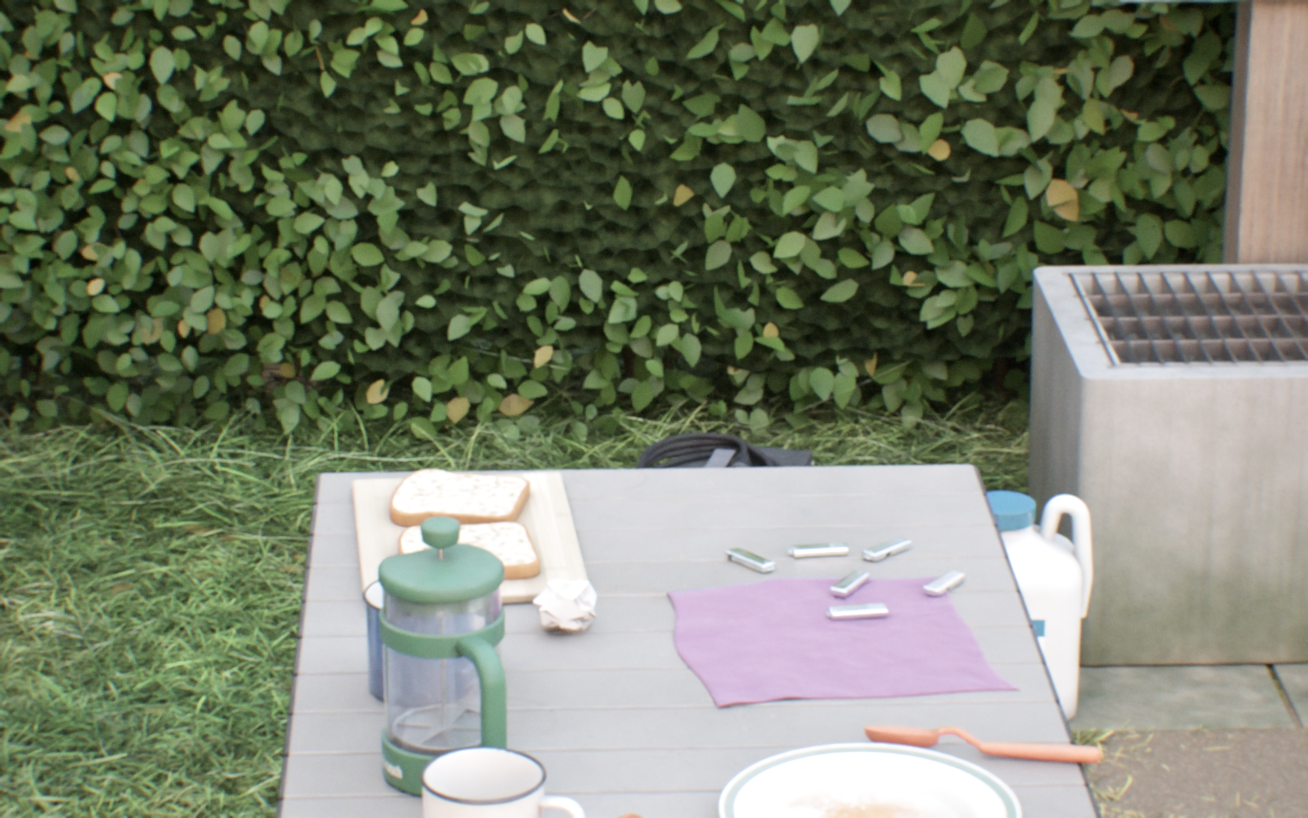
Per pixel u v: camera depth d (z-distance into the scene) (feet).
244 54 16.944
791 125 17.150
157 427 17.371
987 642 9.927
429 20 16.926
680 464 14.881
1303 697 15.079
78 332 17.444
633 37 16.989
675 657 9.831
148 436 17.634
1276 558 15.212
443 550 9.026
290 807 8.981
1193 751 14.625
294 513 16.967
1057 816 8.941
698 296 17.418
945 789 8.994
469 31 16.860
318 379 17.363
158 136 17.109
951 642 9.921
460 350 18.649
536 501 10.798
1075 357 15.150
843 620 10.056
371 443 17.765
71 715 14.882
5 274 17.042
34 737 14.650
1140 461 15.039
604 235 17.296
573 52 17.004
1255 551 15.197
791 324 17.504
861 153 17.201
